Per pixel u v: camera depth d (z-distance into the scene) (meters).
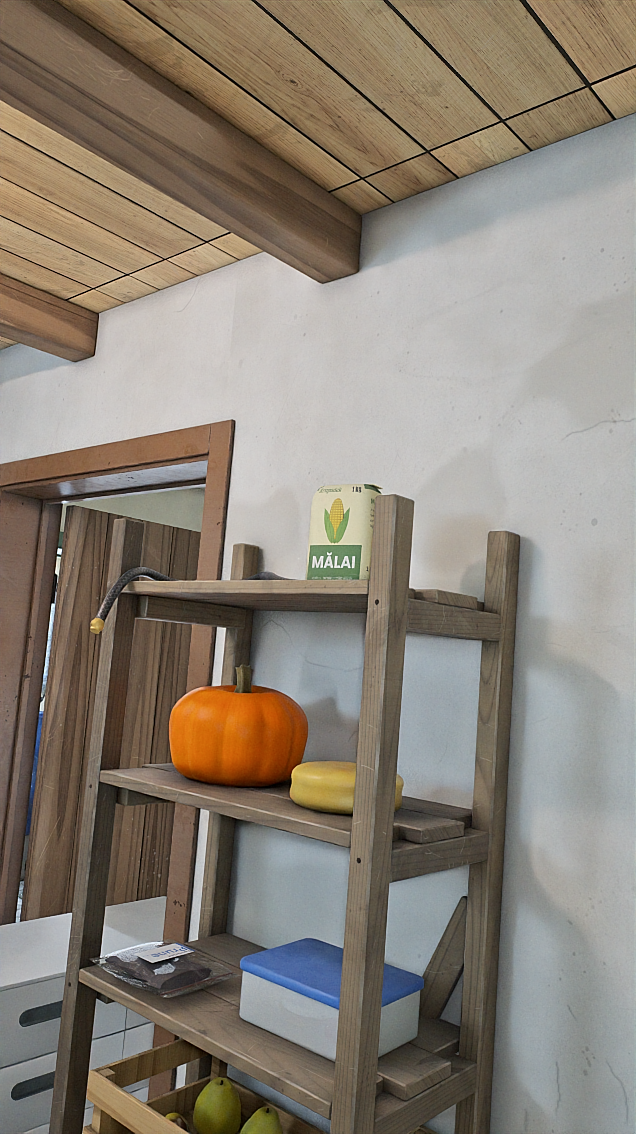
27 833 5.769
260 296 1.834
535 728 1.276
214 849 1.625
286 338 1.761
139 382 2.094
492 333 1.424
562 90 1.267
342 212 1.612
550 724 1.261
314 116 1.372
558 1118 1.175
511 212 1.432
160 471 2.039
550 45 1.179
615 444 1.253
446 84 1.274
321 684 1.569
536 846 1.250
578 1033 1.173
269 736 1.342
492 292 1.435
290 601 1.354
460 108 1.325
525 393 1.366
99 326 2.253
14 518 2.517
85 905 1.405
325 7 1.142
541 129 1.360
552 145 1.396
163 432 1.981
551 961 1.211
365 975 1.025
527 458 1.348
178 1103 1.486
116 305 2.200
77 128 1.253
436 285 1.517
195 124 1.345
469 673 1.364
